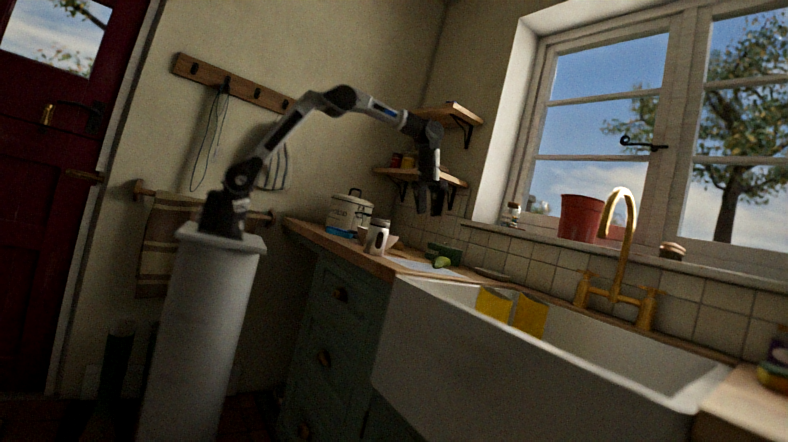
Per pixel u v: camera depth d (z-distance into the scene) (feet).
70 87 3.618
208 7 4.260
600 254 3.321
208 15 4.274
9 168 3.414
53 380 3.732
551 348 1.582
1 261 3.445
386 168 5.688
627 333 2.618
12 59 3.272
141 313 4.208
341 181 5.736
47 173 3.630
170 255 4.106
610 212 2.639
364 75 5.754
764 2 3.100
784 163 2.806
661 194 3.528
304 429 3.360
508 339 1.729
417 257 4.225
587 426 1.334
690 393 1.324
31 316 3.605
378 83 5.933
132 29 3.902
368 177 6.037
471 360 1.879
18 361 3.554
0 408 3.277
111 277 3.974
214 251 2.014
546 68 5.194
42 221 3.646
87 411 3.691
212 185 4.574
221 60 4.445
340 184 5.732
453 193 5.205
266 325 5.239
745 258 2.871
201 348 2.010
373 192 6.134
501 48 5.166
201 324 2.002
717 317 2.474
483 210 4.983
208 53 4.340
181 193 4.357
